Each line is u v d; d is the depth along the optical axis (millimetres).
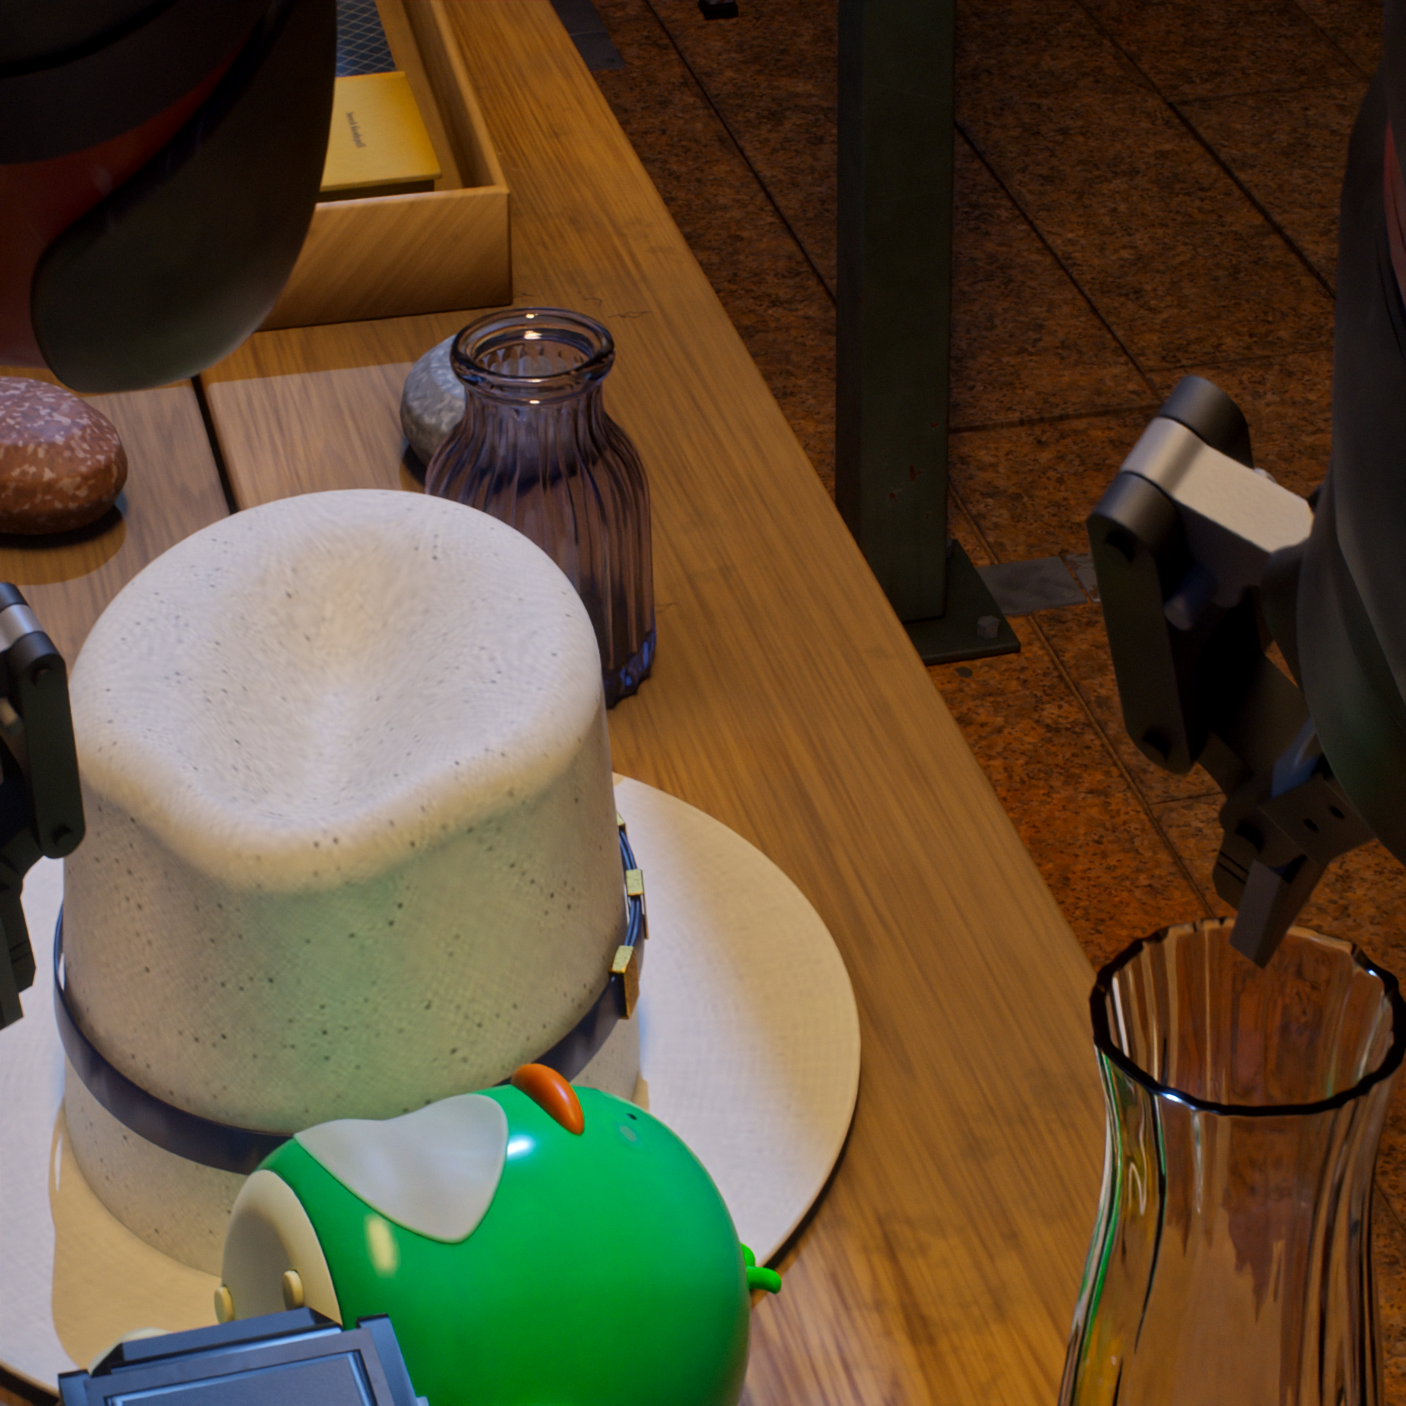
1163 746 594
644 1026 1182
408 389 1476
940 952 1217
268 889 1039
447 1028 1069
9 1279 1082
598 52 3957
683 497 1460
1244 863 620
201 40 604
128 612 1128
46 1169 1126
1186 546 560
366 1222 930
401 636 1142
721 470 1477
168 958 1065
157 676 1102
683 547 1429
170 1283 1084
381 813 1049
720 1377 962
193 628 1123
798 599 1397
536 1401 934
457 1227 936
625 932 1147
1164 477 554
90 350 673
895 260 2862
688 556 1423
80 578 1415
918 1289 1082
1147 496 553
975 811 1282
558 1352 935
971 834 1271
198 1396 814
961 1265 1091
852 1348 1062
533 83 1789
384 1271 924
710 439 1498
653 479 1472
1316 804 562
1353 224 437
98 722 1086
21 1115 1147
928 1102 1153
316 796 1095
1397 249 419
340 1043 1056
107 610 1134
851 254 2881
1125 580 564
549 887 1086
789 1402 1044
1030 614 3028
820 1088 1151
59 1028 1120
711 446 1493
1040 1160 1130
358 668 1144
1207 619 577
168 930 1064
